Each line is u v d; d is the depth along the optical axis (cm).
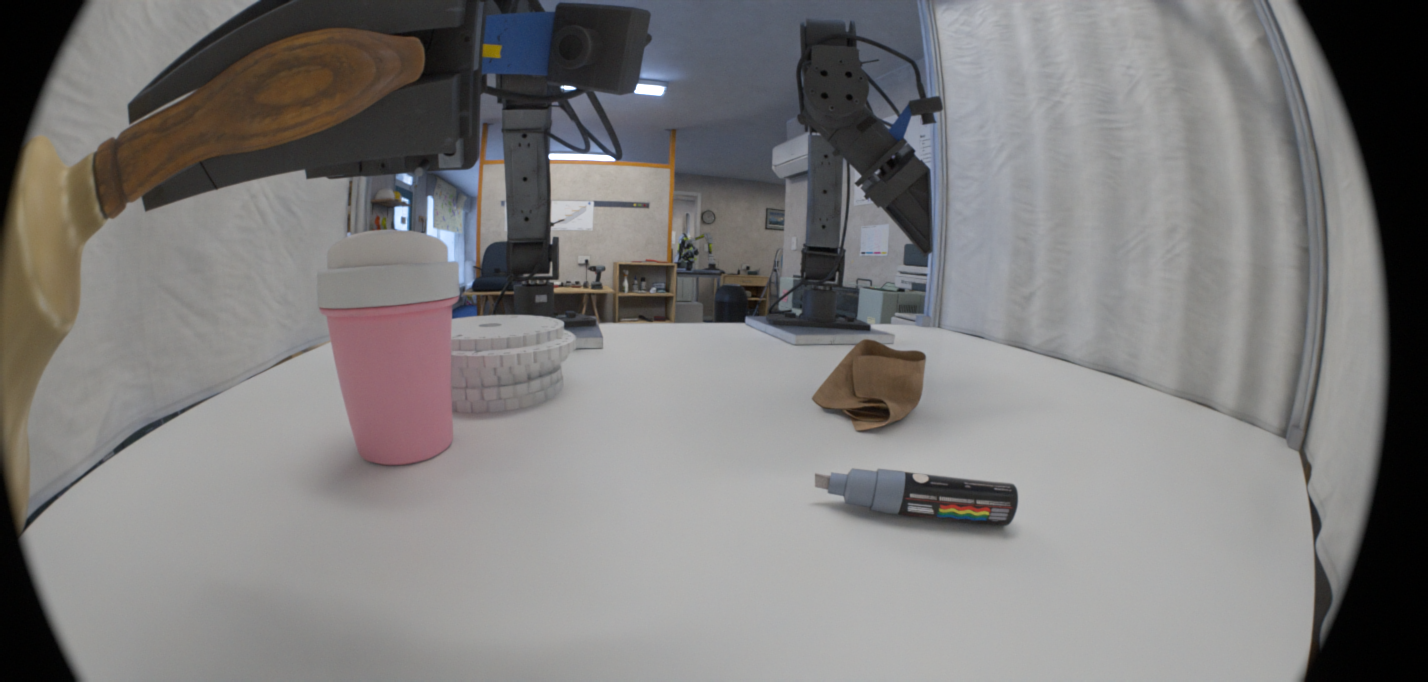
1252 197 19.9
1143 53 32.5
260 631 8.0
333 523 15.9
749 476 25.6
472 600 13.6
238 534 12.2
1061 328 65.8
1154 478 19.3
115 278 12.3
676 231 996.6
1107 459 23.9
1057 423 32.7
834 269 71.0
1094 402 38.5
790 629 13.5
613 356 55.4
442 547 16.4
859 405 35.8
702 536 19.5
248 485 16.2
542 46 13.8
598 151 517.7
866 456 28.2
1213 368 32.4
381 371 21.1
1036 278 71.1
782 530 20.0
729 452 28.9
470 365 31.9
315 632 9.4
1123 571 12.0
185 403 22.9
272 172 6.3
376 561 14.3
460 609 13.0
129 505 8.3
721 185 681.6
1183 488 16.7
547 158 49.3
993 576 14.7
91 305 8.9
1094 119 49.2
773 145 463.2
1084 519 17.2
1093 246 55.8
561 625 13.2
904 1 147.2
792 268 385.3
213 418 22.7
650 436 31.1
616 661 11.8
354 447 24.2
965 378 49.7
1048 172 63.3
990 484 18.7
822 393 37.7
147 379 17.5
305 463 20.6
